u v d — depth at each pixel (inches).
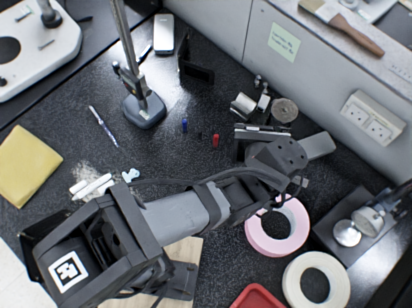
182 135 36.20
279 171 21.75
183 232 18.23
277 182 20.97
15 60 37.57
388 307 31.41
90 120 36.65
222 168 34.95
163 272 24.61
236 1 33.36
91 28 41.09
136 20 41.63
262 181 23.21
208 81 37.80
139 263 14.95
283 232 32.73
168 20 40.77
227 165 35.08
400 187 26.39
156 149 35.58
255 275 31.28
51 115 36.80
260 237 30.62
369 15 40.96
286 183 21.24
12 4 42.29
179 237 18.50
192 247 31.60
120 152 35.39
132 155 35.30
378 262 31.85
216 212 20.02
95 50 39.94
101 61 39.39
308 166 35.19
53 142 35.67
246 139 26.26
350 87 30.50
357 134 34.04
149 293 26.70
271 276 31.27
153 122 35.96
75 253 16.14
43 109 37.04
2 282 60.23
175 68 39.20
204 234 32.54
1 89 36.22
